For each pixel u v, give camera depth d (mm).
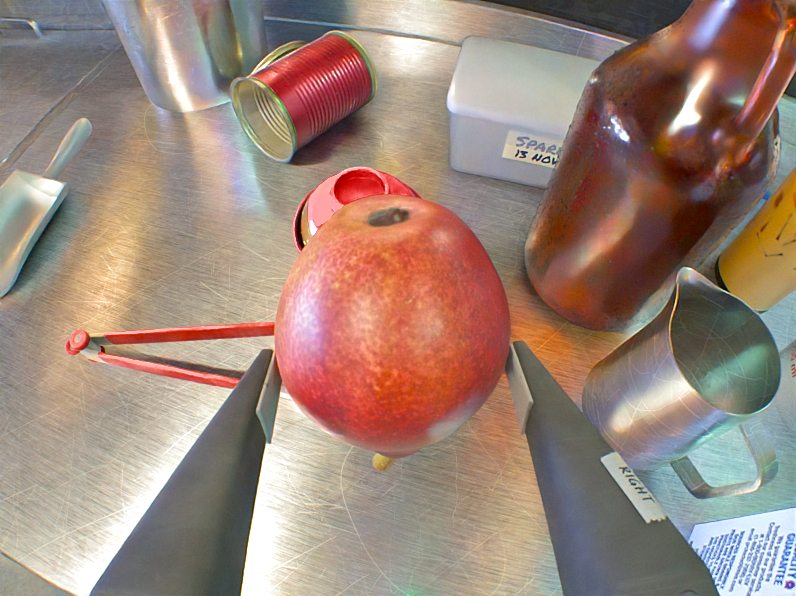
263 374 120
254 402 112
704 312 265
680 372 215
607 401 283
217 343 335
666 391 228
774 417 315
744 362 253
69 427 294
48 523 257
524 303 362
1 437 284
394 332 96
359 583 257
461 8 511
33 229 382
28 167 432
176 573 72
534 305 361
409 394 99
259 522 273
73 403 304
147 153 439
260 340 338
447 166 437
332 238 107
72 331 334
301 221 297
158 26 373
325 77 389
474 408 113
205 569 74
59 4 617
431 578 260
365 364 97
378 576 260
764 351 234
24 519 256
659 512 81
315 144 447
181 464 94
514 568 264
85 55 569
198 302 352
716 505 281
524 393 115
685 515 279
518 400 121
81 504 267
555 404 109
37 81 540
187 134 454
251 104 425
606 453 95
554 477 95
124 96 493
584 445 97
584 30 488
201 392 315
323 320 100
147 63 414
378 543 270
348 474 292
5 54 589
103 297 351
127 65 531
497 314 110
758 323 236
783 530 187
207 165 430
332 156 439
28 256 370
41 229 364
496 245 390
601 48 499
